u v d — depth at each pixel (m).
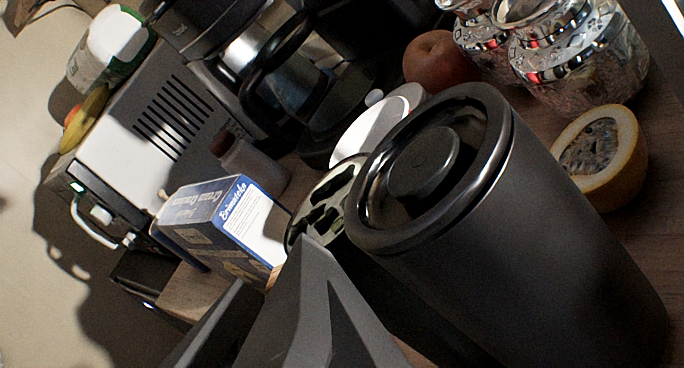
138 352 1.640
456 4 0.516
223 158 0.843
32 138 1.527
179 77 1.075
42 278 1.516
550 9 0.394
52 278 1.531
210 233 0.623
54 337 1.517
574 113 0.443
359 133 0.524
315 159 0.771
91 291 1.586
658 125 0.409
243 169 0.843
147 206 1.034
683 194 0.354
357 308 0.146
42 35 1.550
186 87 1.081
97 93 1.072
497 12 0.458
